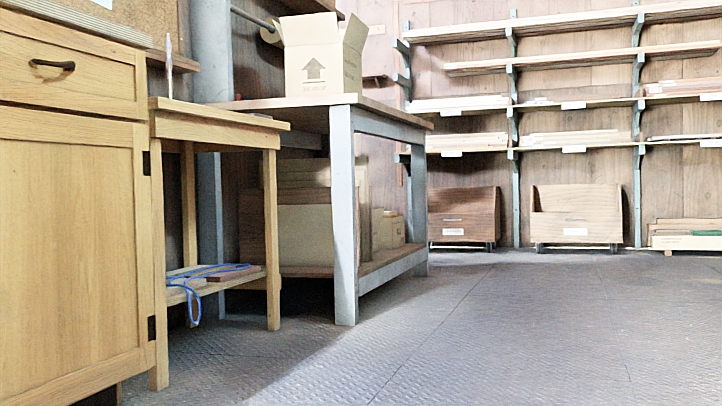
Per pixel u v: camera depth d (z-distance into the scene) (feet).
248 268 7.608
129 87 5.003
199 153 8.593
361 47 9.527
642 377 5.715
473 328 7.722
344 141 7.980
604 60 15.339
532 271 12.418
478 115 17.101
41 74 4.189
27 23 4.066
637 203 15.804
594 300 9.335
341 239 8.034
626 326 7.670
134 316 5.018
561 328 7.629
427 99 17.495
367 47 17.952
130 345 4.970
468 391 5.418
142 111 5.110
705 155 15.542
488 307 8.981
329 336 7.489
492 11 16.907
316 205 8.974
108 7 7.022
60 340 4.306
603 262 13.519
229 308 9.385
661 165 15.830
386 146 17.882
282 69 11.286
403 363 6.298
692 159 15.627
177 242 8.218
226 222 9.380
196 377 6.019
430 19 17.400
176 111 5.728
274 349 6.961
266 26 9.909
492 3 16.901
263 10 10.628
